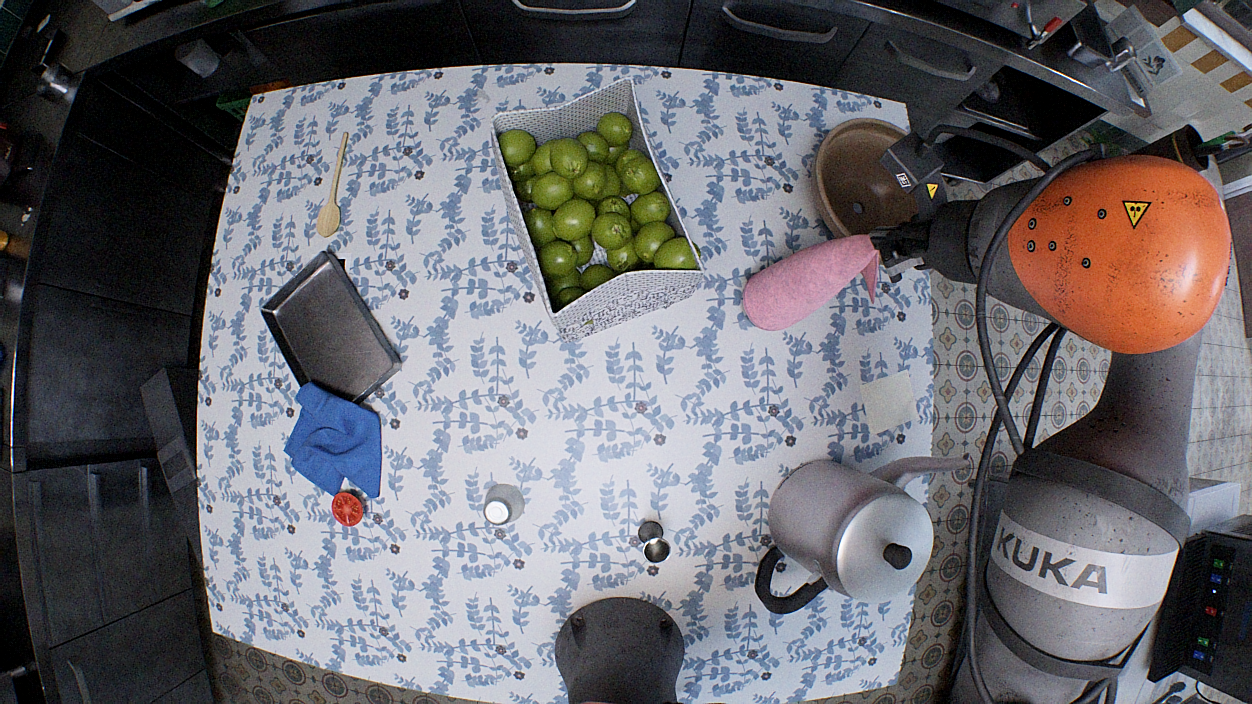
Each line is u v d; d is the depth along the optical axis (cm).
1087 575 17.5
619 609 78.8
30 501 72.0
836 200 89.3
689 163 90.7
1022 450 24.4
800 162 91.0
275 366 86.4
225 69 117.4
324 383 85.8
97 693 78.0
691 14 92.7
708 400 86.2
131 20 79.3
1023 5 66.4
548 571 83.0
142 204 114.8
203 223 147.5
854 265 56.8
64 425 87.1
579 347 87.1
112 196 101.2
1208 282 13.4
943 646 148.9
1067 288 22.0
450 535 83.5
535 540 83.6
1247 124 108.4
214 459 84.3
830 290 65.0
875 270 55.3
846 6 79.9
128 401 114.2
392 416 85.6
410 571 82.7
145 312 121.8
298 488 84.0
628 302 79.5
